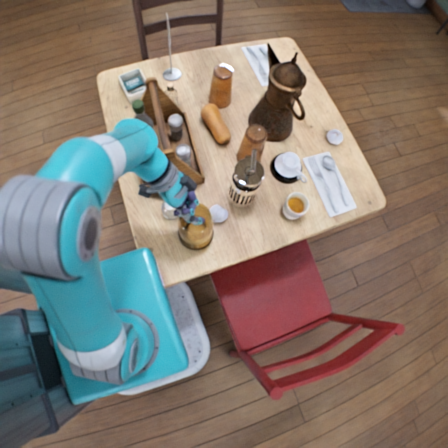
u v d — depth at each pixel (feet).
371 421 4.441
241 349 3.330
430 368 4.833
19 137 5.301
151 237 2.542
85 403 2.047
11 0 6.561
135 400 4.199
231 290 3.421
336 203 2.837
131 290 2.113
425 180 6.096
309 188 2.859
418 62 7.418
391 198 5.816
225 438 4.165
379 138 6.261
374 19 7.797
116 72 3.044
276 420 4.332
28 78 5.762
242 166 2.299
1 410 1.135
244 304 3.389
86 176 0.878
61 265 0.738
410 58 7.414
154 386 3.623
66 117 5.546
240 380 4.481
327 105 3.216
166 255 2.511
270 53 2.526
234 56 3.290
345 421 4.412
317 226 2.748
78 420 3.974
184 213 1.899
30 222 0.686
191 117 2.955
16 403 1.267
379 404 4.546
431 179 6.121
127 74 2.915
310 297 3.496
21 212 0.687
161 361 1.988
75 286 0.868
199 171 2.714
